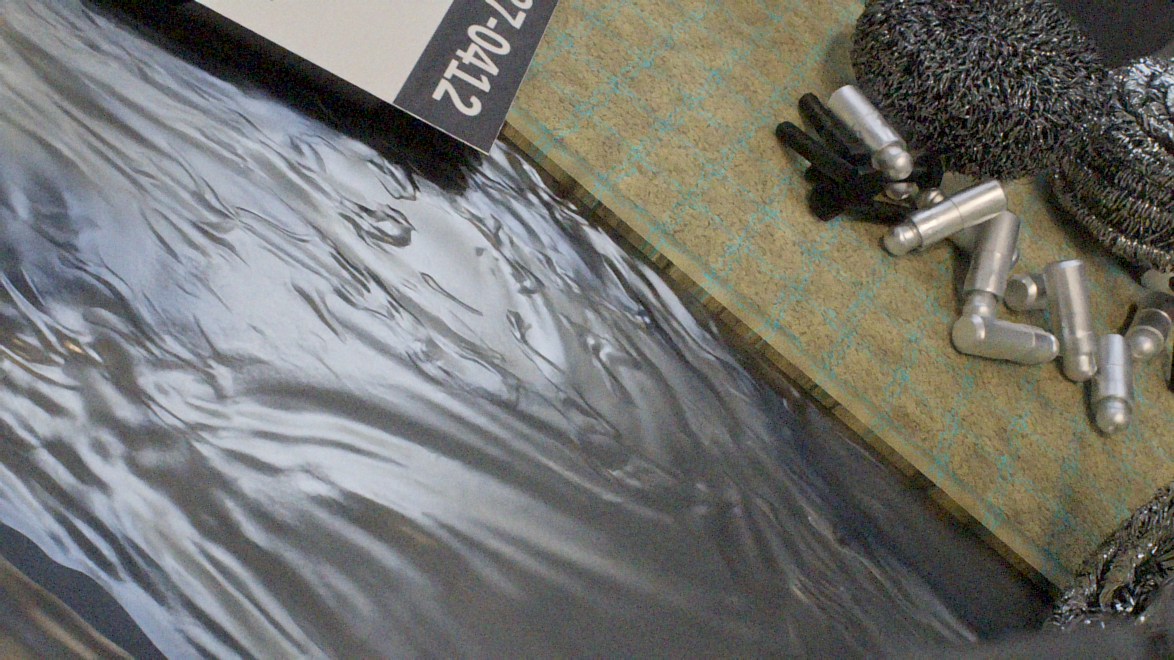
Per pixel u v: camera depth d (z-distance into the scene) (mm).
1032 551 263
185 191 209
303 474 187
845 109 310
